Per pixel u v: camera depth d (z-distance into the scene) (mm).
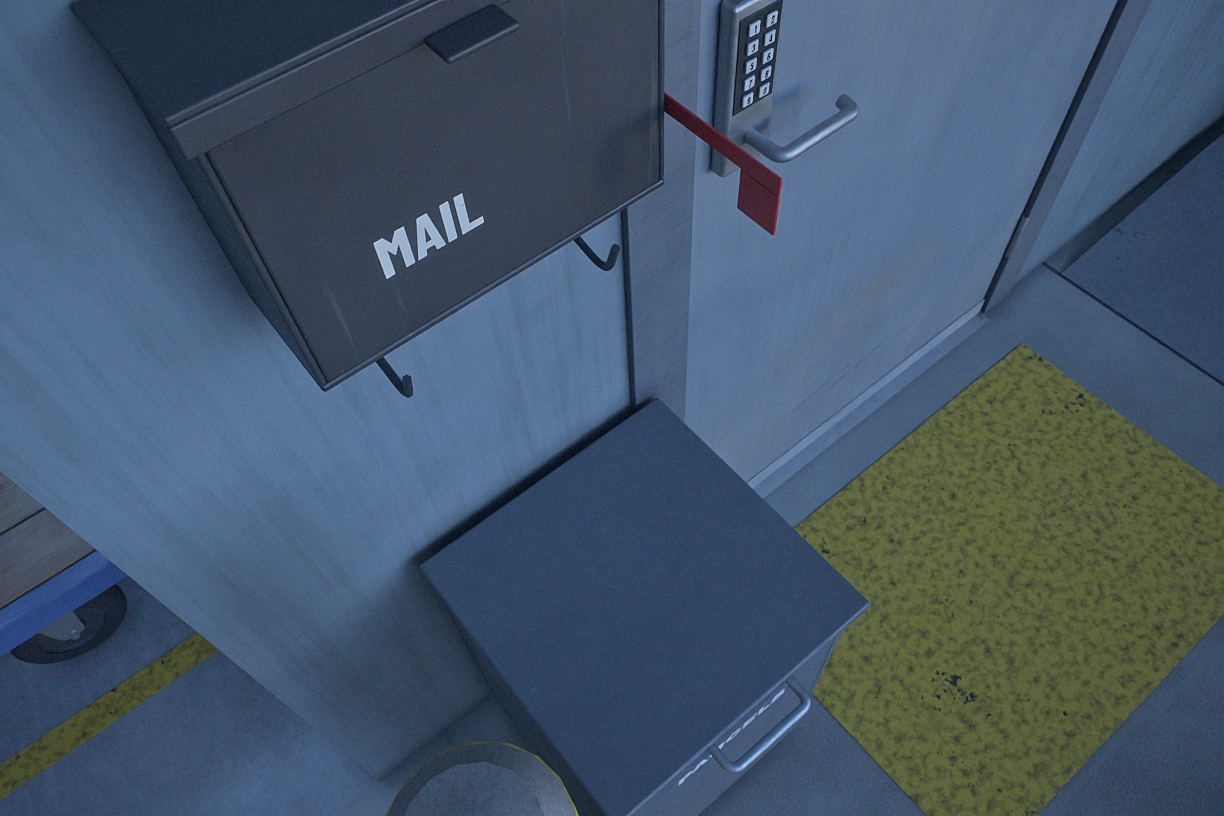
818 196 1243
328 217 571
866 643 1697
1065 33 1412
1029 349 2042
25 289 609
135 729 1677
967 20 1189
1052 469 1876
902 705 1633
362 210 584
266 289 580
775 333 1451
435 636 1371
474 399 1029
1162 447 1891
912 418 1961
